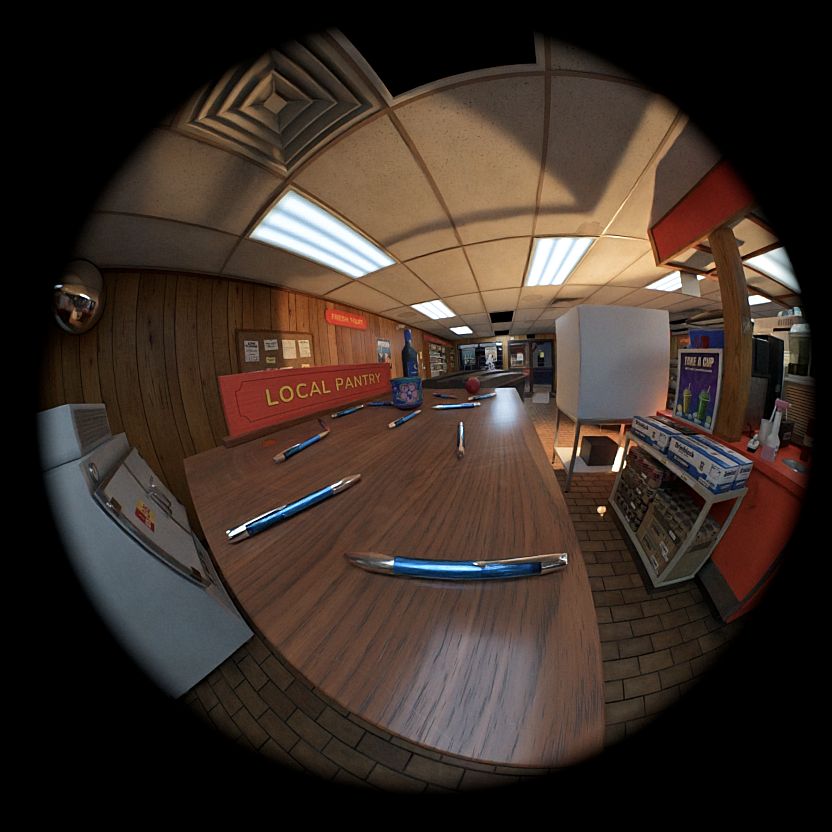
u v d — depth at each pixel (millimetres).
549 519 112
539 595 63
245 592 56
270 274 1269
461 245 1343
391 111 261
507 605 62
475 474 187
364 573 86
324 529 119
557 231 1012
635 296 1853
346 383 615
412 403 489
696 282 545
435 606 67
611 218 690
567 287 2075
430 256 1517
